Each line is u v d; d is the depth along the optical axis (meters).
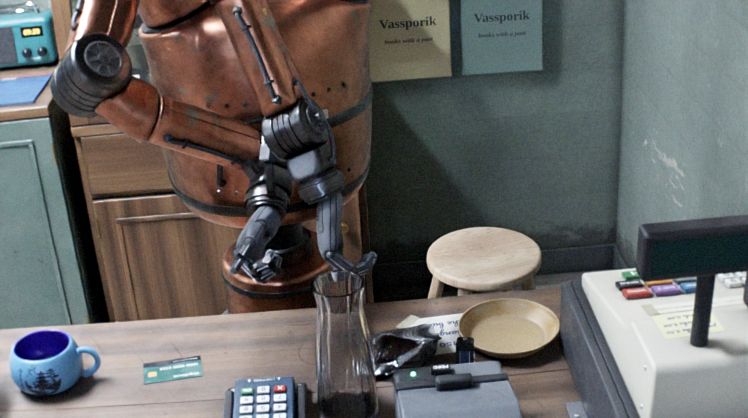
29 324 2.993
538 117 3.283
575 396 1.441
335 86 1.724
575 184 3.392
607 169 3.375
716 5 2.364
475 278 2.655
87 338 1.642
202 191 1.781
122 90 1.472
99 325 1.675
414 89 3.220
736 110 2.309
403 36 3.084
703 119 2.537
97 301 3.109
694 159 2.632
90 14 1.495
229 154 1.559
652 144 2.988
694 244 1.113
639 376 1.215
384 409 1.446
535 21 3.088
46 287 2.943
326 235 1.472
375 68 3.126
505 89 3.236
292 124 1.446
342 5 1.723
